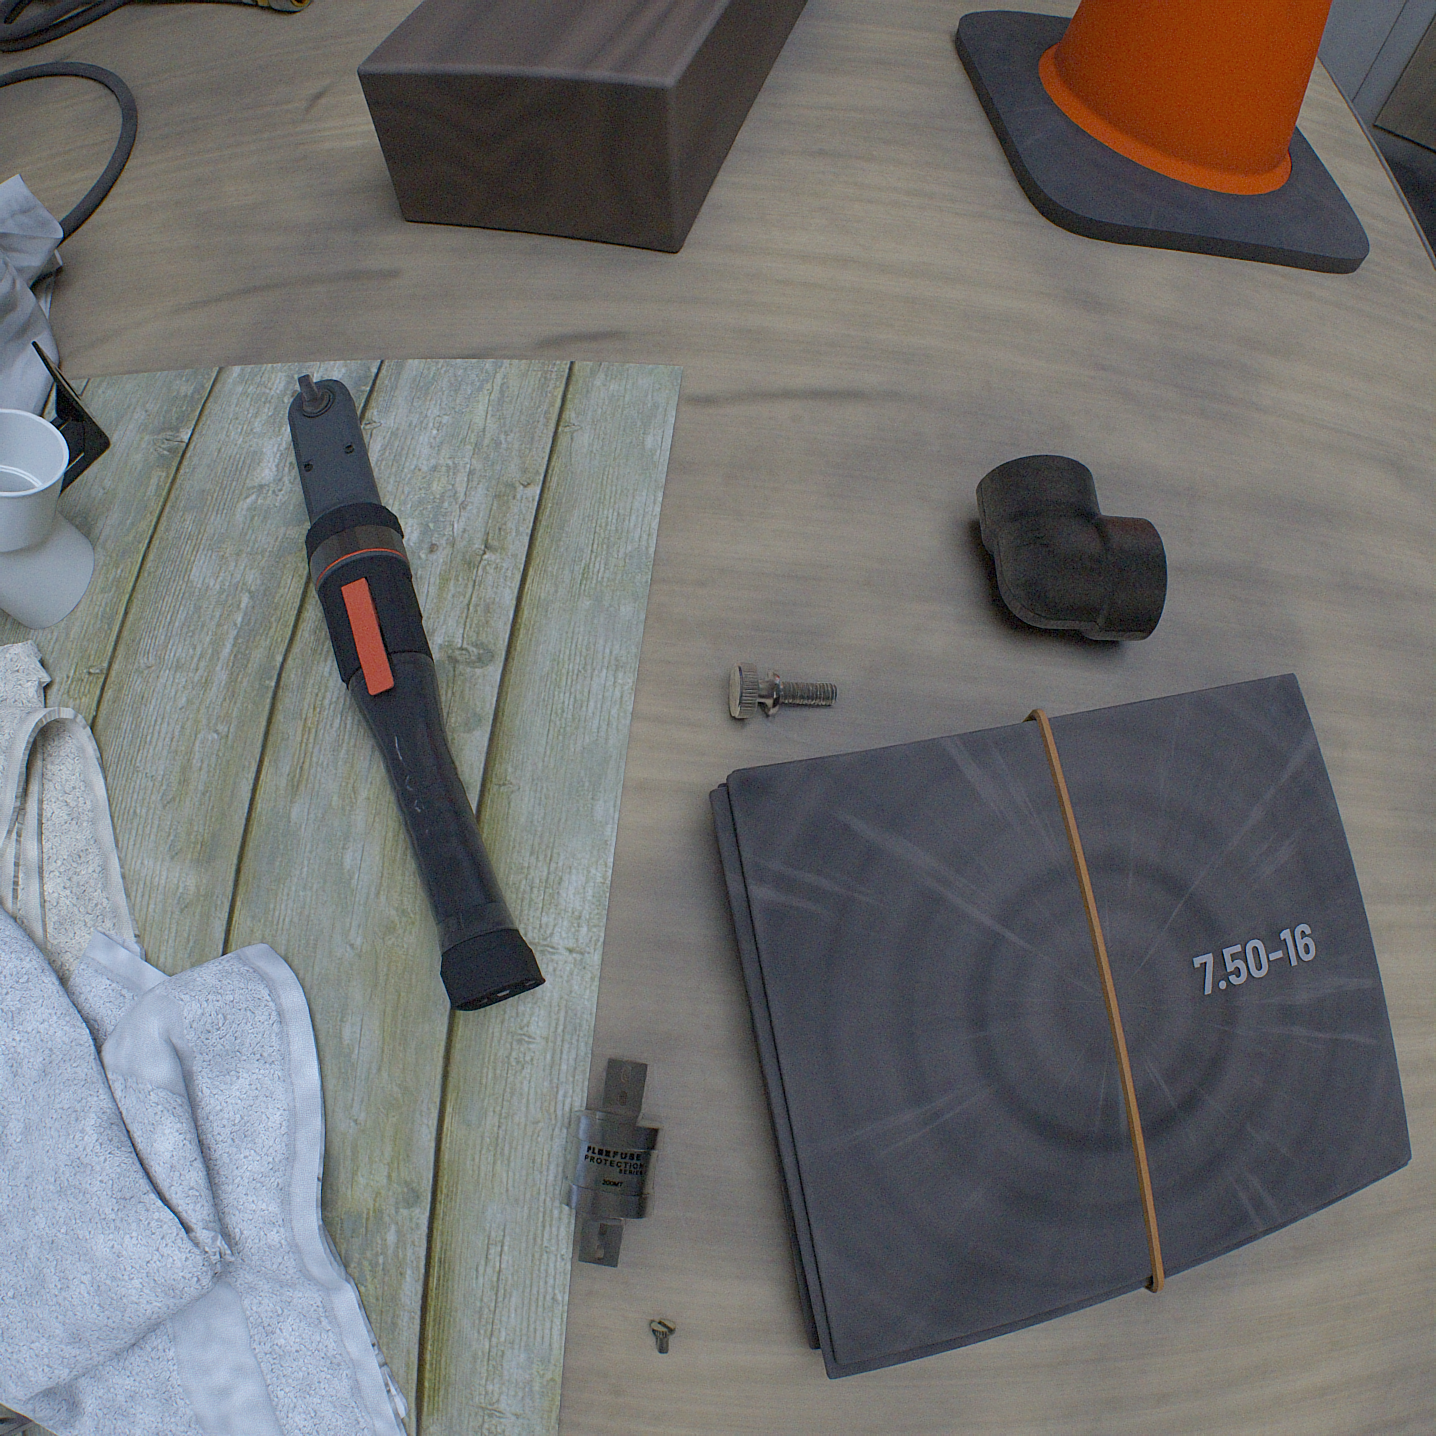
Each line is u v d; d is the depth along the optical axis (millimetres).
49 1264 204
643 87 312
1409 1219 267
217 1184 250
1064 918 277
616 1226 259
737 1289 267
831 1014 267
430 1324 258
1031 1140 255
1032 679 336
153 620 337
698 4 331
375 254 405
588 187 371
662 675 334
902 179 426
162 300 400
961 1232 246
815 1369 258
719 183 421
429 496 356
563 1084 287
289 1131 265
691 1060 292
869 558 351
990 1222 247
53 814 297
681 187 368
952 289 399
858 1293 240
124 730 322
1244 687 304
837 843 284
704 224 410
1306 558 358
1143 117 394
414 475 359
